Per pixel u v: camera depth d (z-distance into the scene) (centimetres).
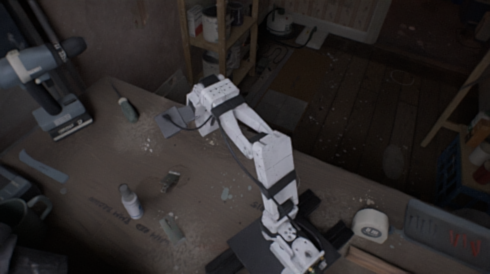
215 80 48.3
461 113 207.5
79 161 73.2
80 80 105.5
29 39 85.1
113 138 78.4
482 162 136.8
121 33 128.7
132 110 81.7
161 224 60.0
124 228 62.5
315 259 47.3
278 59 240.6
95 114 84.0
